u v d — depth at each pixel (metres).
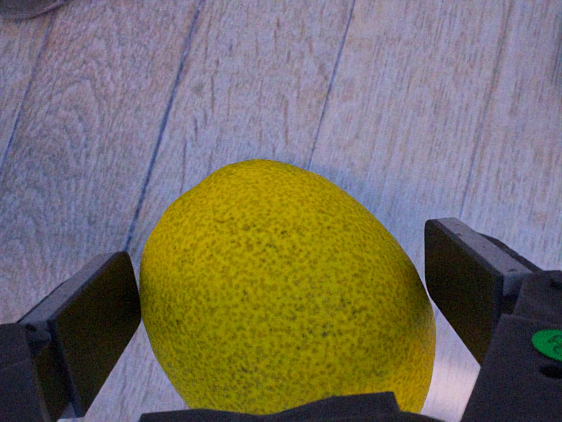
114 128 0.168
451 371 0.149
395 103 0.160
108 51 0.171
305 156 0.161
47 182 0.168
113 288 0.099
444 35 0.161
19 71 0.173
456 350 0.150
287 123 0.163
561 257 0.150
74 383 0.078
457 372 0.149
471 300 0.082
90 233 0.164
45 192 0.167
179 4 0.171
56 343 0.075
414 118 0.159
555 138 0.154
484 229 0.153
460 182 0.155
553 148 0.154
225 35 0.168
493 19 0.160
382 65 0.162
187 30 0.169
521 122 0.156
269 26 0.167
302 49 0.165
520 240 0.152
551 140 0.154
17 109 0.172
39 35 0.174
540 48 0.158
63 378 0.077
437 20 0.162
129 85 0.169
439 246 0.098
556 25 0.158
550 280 0.064
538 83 0.157
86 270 0.096
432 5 0.163
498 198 0.154
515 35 0.159
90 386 0.084
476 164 0.156
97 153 0.167
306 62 0.164
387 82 0.161
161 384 0.157
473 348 0.084
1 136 0.171
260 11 0.168
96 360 0.087
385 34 0.163
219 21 0.169
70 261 0.164
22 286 0.164
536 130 0.155
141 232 0.163
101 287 0.093
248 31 0.167
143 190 0.164
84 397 0.081
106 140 0.168
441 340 0.151
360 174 0.159
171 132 0.166
